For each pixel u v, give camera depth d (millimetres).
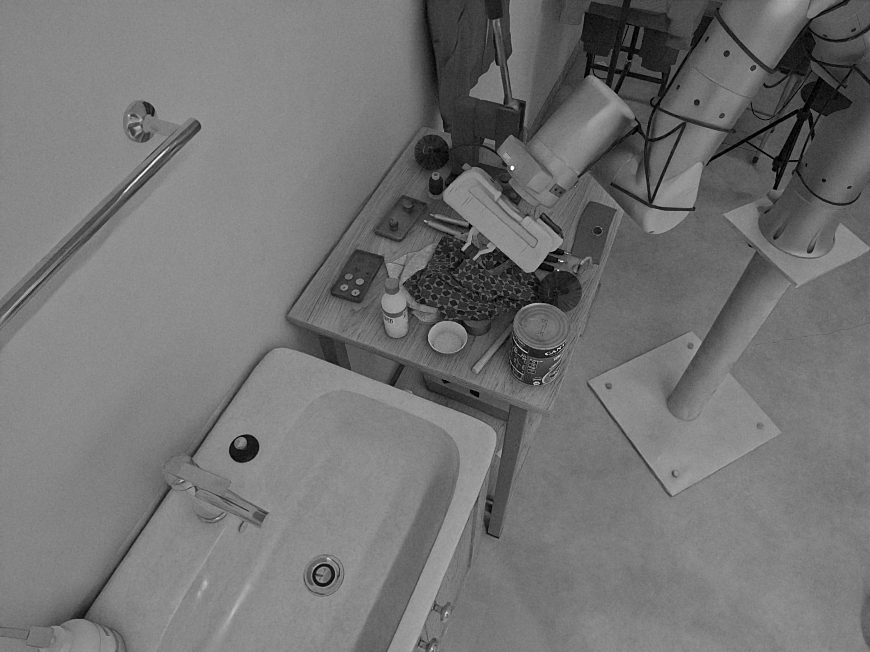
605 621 1571
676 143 834
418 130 1459
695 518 1723
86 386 728
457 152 1239
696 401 1786
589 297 1116
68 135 594
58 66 558
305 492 1058
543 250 1003
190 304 869
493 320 1090
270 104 889
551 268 1143
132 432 836
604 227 1214
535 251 1006
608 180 954
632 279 2238
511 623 1574
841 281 2218
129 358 785
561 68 2864
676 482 1770
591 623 1569
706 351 1627
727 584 1615
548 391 1004
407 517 1034
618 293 2201
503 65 1060
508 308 1087
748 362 2022
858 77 965
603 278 2243
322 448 1089
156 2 638
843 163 1057
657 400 1929
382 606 950
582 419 1913
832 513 1718
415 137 1393
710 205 2458
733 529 1701
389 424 1050
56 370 677
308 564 993
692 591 1608
